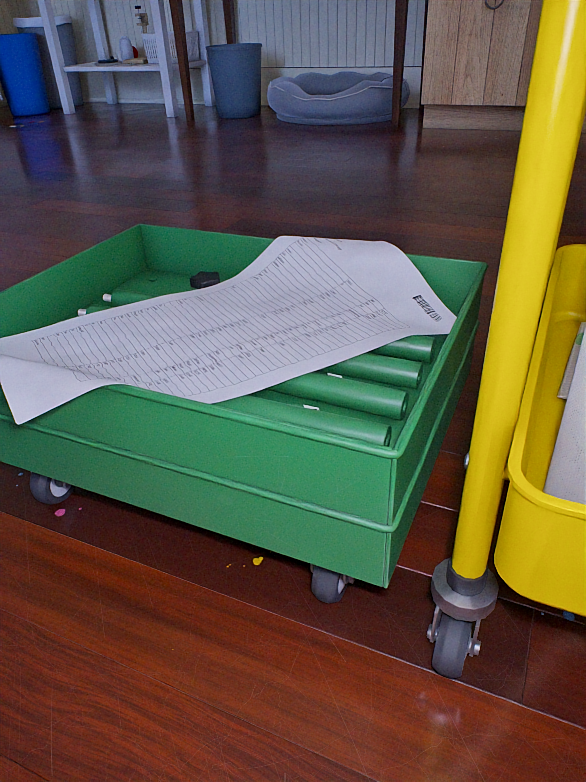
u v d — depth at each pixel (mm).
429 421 415
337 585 448
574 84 223
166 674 427
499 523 536
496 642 437
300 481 370
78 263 616
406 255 575
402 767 369
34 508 578
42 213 1444
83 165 1884
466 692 407
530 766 366
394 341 506
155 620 466
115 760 380
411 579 488
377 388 439
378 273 577
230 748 383
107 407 414
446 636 393
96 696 416
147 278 696
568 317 563
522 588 304
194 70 2917
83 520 561
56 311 602
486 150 1818
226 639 449
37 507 579
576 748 374
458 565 379
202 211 1400
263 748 382
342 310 551
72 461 470
